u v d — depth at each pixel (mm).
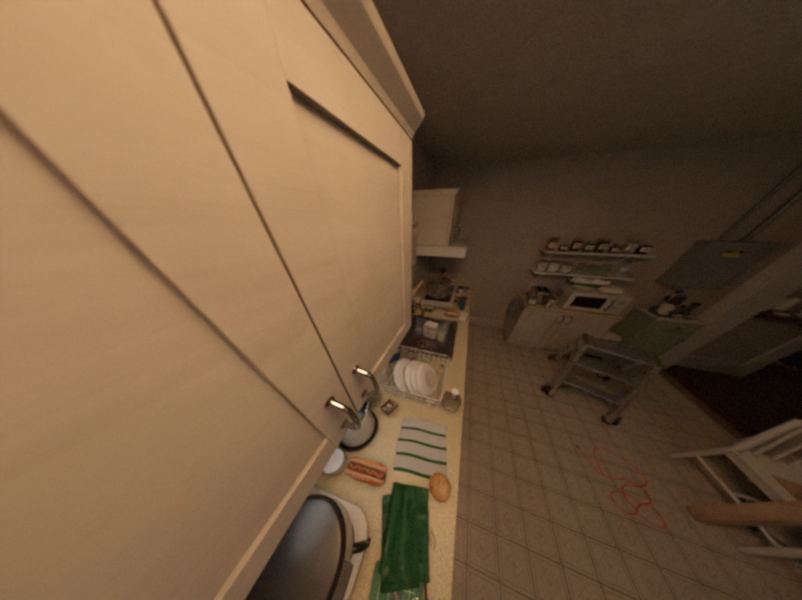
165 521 127
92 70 72
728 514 878
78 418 88
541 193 1606
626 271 1658
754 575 826
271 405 190
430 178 1639
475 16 449
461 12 440
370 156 263
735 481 1123
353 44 181
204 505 149
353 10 161
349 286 280
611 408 1429
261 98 124
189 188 101
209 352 131
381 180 305
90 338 87
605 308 1684
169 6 84
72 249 79
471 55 556
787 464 925
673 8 433
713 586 802
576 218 1636
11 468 76
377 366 451
